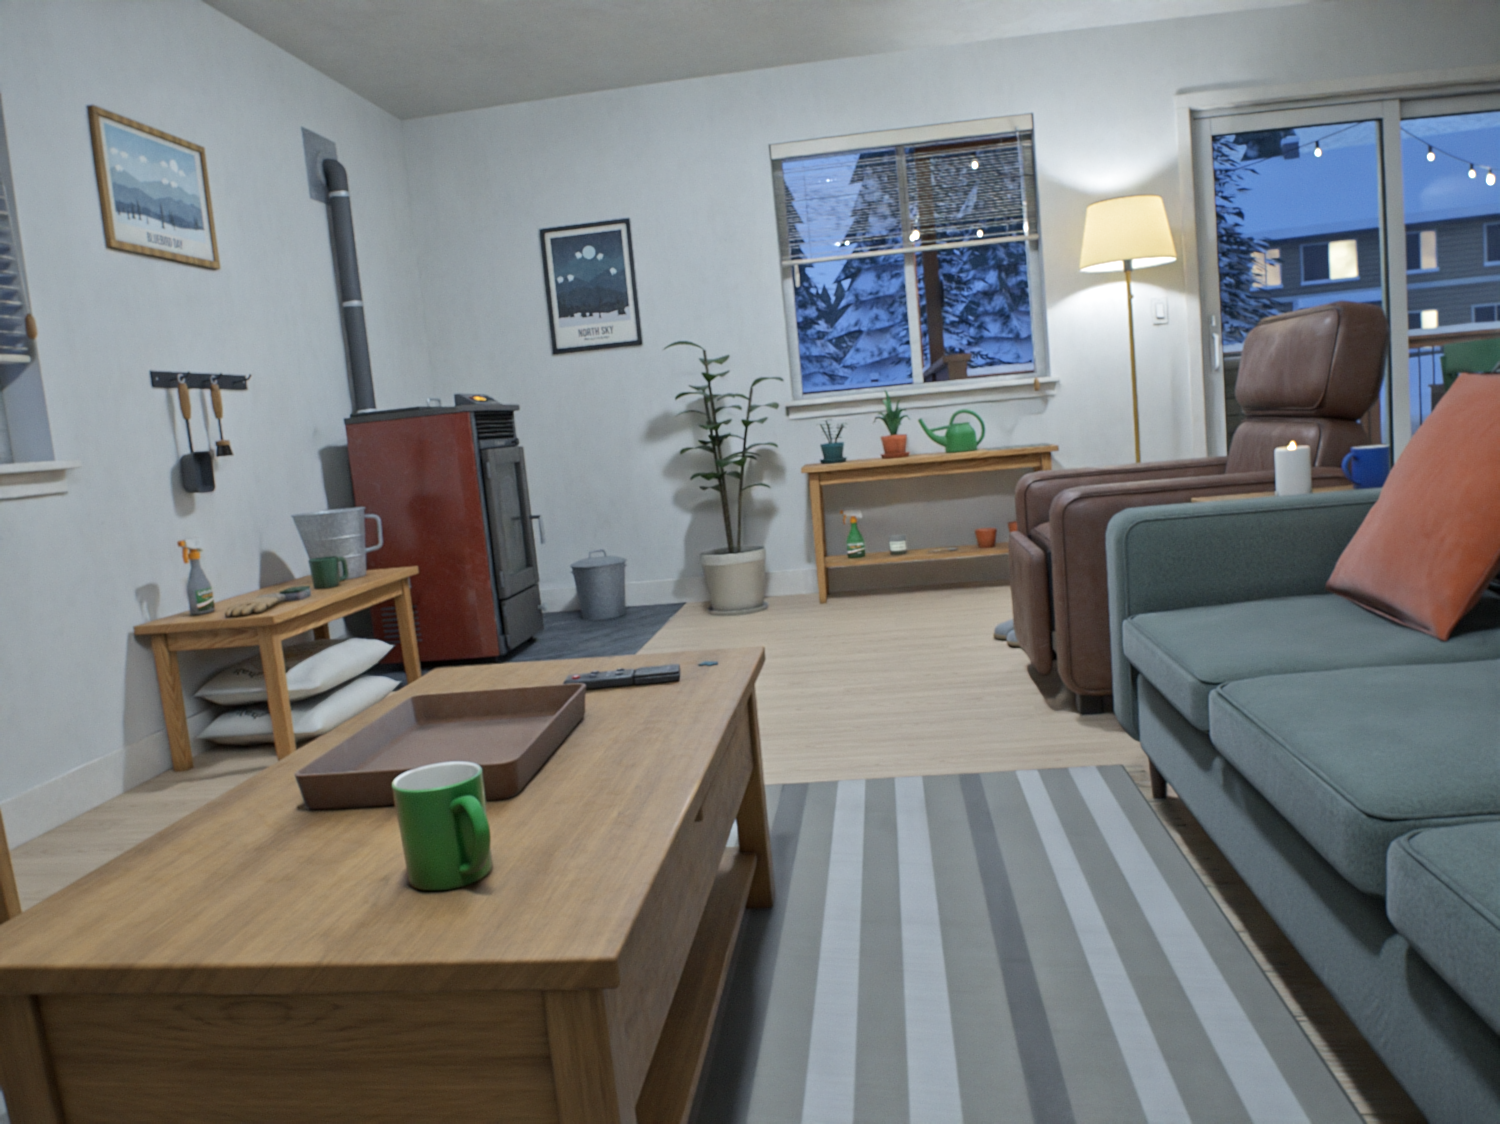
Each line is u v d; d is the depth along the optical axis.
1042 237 4.910
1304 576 2.038
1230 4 4.586
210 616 3.093
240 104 3.799
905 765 2.589
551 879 0.963
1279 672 1.553
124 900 0.996
